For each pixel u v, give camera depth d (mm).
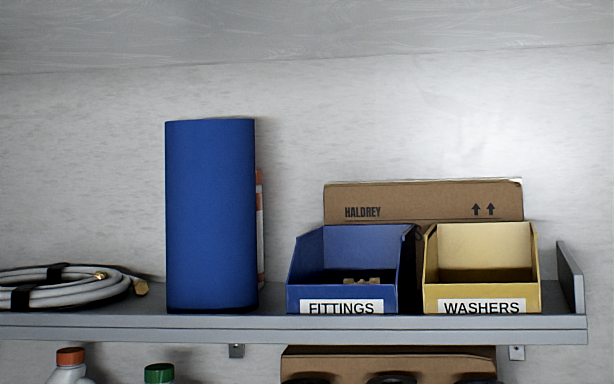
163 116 1362
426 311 960
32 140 1396
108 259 1350
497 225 1159
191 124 1069
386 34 1050
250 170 1101
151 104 1368
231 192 1069
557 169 1249
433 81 1296
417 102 1296
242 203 1079
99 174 1369
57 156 1385
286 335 959
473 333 925
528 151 1260
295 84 1332
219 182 1062
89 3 758
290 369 1107
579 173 1243
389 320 942
